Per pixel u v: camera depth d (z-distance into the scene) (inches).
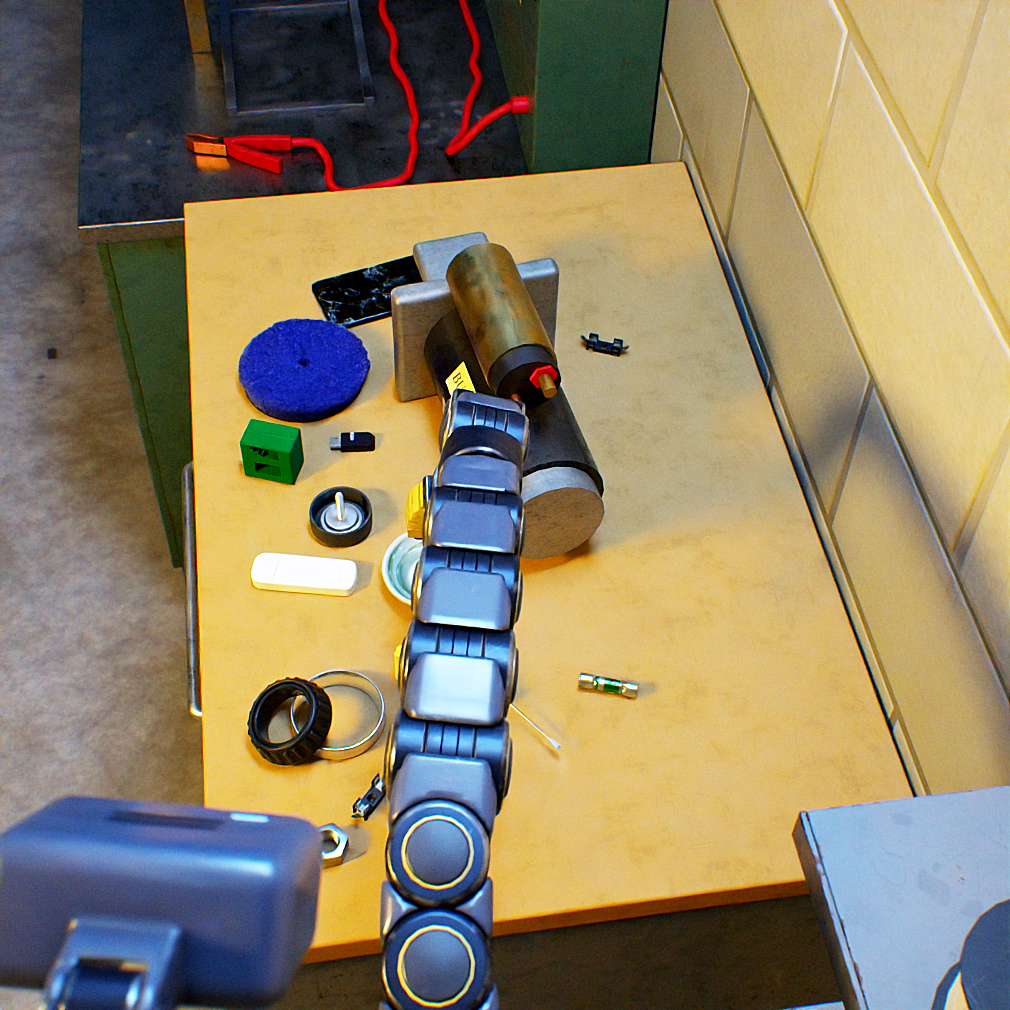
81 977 18.08
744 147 63.98
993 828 37.15
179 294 82.58
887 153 48.66
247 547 58.10
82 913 18.87
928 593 49.05
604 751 52.74
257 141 81.32
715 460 61.23
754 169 62.79
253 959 18.77
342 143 82.47
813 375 58.02
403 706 34.48
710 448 61.64
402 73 85.79
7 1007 87.07
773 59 58.82
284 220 70.03
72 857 18.94
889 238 49.17
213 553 57.89
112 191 79.61
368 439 61.16
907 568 50.59
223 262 68.17
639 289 67.50
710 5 66.77
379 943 48.73
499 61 87.38
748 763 52.54
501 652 34.09
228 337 65.20
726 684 54.54
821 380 57.17
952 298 44.88
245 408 62.63
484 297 55.85
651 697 54.15
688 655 55.30
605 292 67.35
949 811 37.42
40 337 120.67
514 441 40.33
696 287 67.63
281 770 52.09
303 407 61.41
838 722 53.64
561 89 76.26
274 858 19.04
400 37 88.68
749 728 53.42
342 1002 52.72
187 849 19.06
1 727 98.42
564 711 53.73
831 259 54.70
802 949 55.30
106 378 117.99
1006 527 42.96
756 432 62.22
